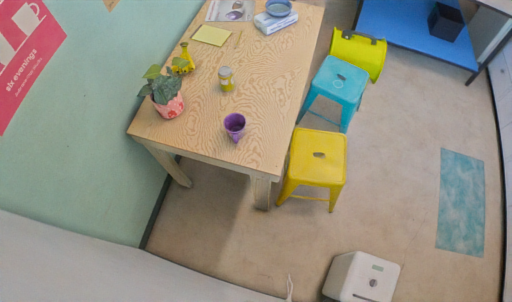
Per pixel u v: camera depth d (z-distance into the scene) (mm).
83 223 1046
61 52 732
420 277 1528
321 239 1680
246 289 1450
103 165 1114
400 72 2207
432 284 1500
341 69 1655
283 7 1390
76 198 978
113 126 1120
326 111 2060
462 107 2044
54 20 660
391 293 1106
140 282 628
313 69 2234
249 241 1696
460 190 1740
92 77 910
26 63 616
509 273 1339
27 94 652
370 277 1143
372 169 1855
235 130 1158
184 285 859
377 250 1626
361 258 1183
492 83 2021
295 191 1817
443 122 1988
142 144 1398
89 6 775
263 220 1748
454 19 1887
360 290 1122
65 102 814
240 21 1454
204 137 1159
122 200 1326
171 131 1178
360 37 1870
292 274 1600
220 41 1381
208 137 1158
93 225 1119
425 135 1946
